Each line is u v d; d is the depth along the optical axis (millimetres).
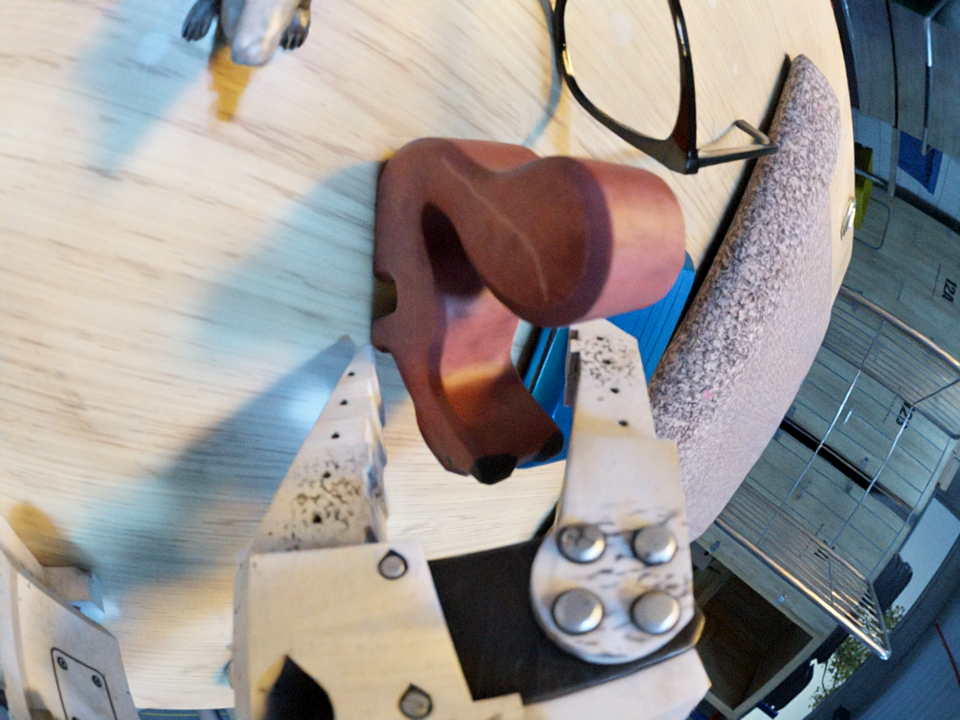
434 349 97
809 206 203
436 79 98
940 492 2363
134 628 111
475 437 94
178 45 58
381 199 103
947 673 905
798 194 199
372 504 79
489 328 101
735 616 3642
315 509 70
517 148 87
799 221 204
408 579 54
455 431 96
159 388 91
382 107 94
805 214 204
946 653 1161
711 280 219
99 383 79
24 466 67
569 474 63
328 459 79
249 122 78
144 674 122
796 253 211
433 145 81
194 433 103
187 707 152
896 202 2183
